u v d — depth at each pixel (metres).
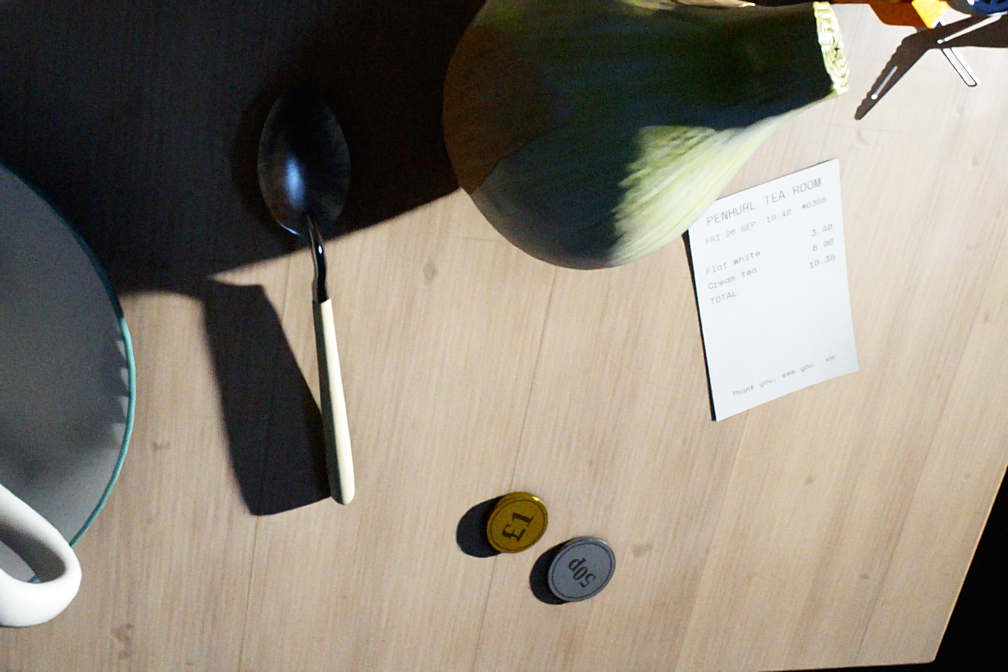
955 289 0.306
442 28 0.239
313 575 0.282
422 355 0.267
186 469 0.261
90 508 0.236
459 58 0.200
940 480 0.332
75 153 0.227
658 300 0.280
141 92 0.226
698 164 0.184
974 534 0.345
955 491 0.335
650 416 0.293
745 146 0.185
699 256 0.278
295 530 0.275
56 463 0.235
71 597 0.205
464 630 0.302
